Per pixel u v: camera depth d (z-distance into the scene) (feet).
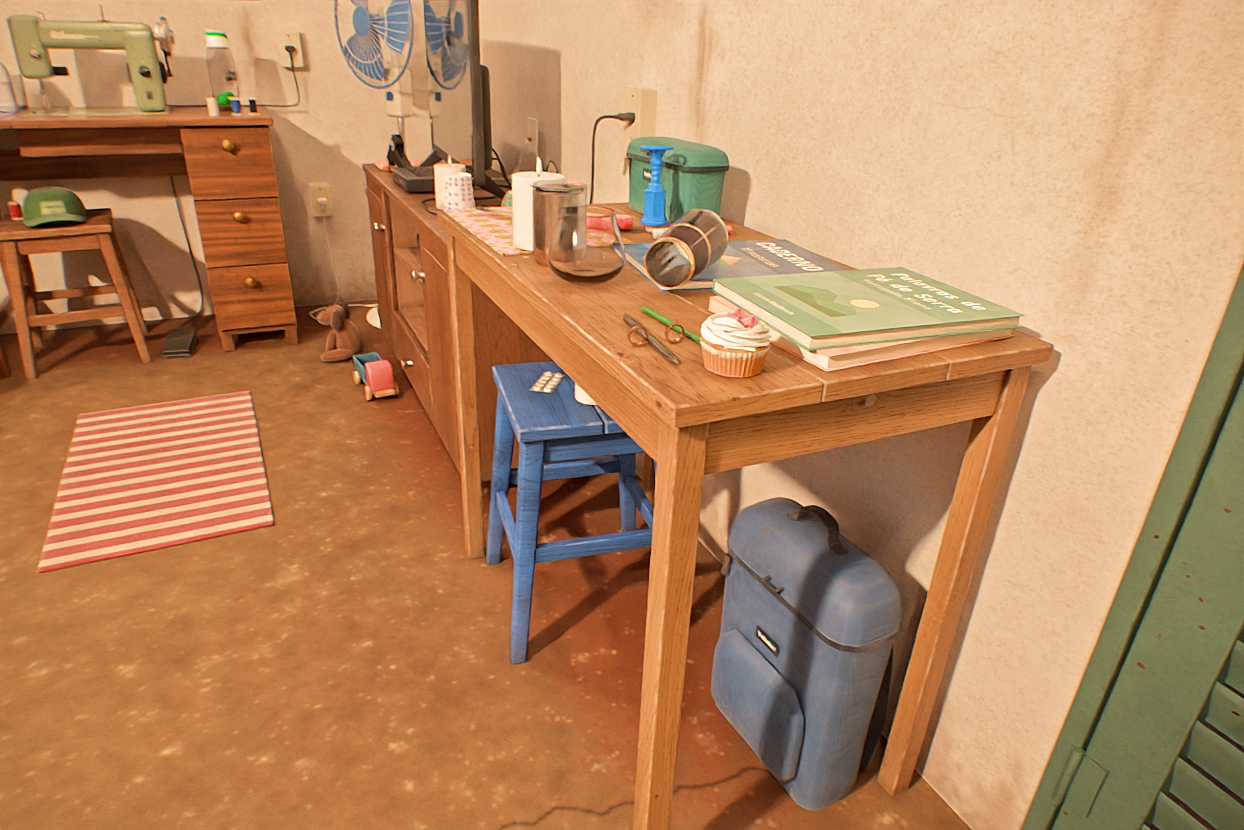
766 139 4.269
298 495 6.061
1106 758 2.936
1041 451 3.002
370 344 9.087
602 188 6.329
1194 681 2.587
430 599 5.006
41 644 4.470
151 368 8.195
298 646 4.565
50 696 4.124
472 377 4.848
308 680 4.328
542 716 4.172
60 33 7.316
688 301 3.065
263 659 4.456
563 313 2.863
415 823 3.562
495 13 8.082
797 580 3.396
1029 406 3.020
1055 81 2.711
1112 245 2.622
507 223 4.184
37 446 6.579
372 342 9.149
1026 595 3.167
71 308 9.131
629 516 5.501
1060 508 2.963
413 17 8.562
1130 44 2.459
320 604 4.913
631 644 4.708
